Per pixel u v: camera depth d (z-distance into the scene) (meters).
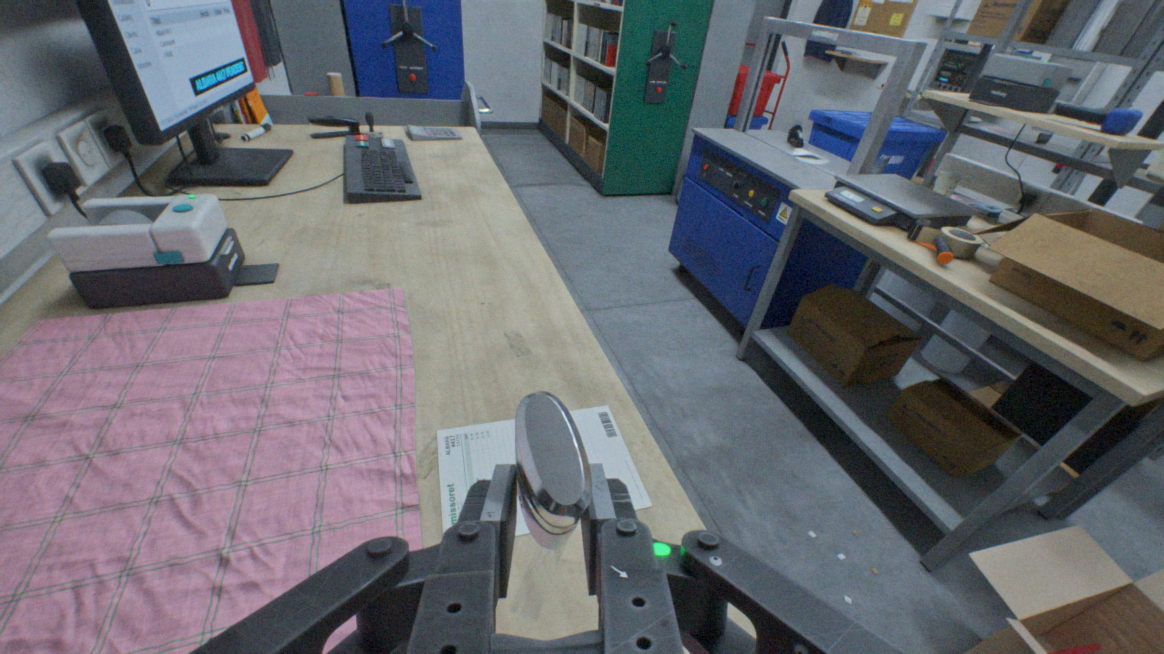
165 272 0.636
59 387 0.521
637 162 3.579
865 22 4.689
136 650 0.338
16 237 0.614
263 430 0.506
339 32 2.507
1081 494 1.539
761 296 1.972
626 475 0.510
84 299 0.622
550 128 4.682
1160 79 2.897
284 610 0.082
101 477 0.442
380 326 0.670
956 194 2.835
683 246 2.596
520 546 0.435
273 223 0.886
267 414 0.524
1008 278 1.219
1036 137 2.268
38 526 0.399
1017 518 1.617
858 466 1.735
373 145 1.253
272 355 0.600
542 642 0.079
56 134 0.708
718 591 0.096
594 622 0.389
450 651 0.070
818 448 1.786
